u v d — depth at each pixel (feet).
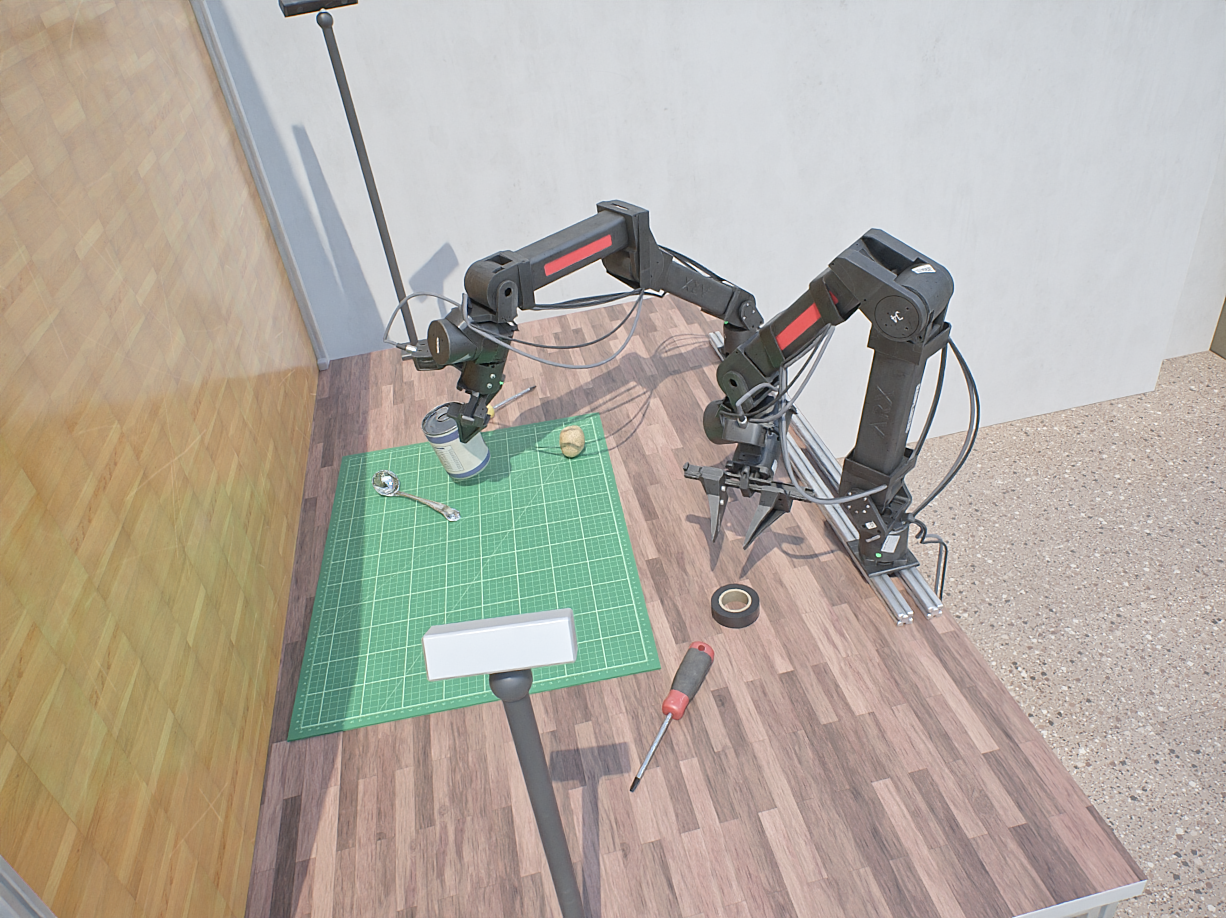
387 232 5.571
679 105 6.590
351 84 6.075
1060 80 7.089
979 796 2.994
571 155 6.629
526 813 3.122
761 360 3.610
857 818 2.975
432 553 4.306
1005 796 2.985
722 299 4.995
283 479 4.525
